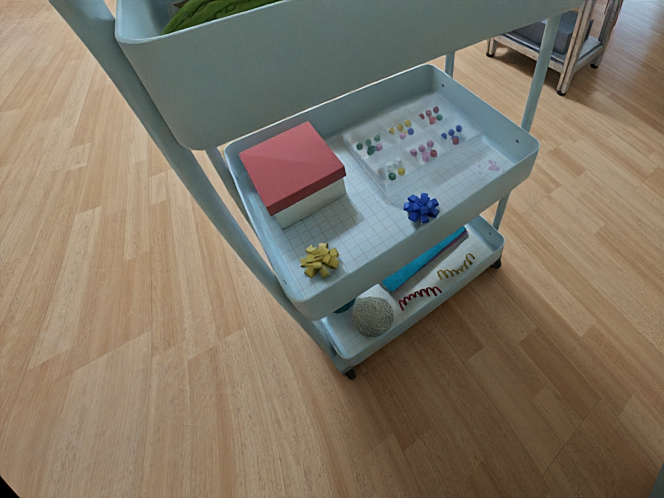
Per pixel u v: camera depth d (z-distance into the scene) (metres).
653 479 0.526
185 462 0.513
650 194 1.056
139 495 0.488
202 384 0.590
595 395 0.616
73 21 0.138
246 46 0.164
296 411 0.571
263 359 0.635
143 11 0.222
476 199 0.474
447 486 0.507
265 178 0.456
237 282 0.760
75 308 0.676
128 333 0.645
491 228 0.772
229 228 0.266
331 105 0.598
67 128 1.110
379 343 0.580
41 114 1.159
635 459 0.543
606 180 1.100
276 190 0.442
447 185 0.558
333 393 0.601
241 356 0.634
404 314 0.666
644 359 0.669
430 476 0.515
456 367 0.659
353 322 0.606
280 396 0.587
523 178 0.559
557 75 1.580
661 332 0.715
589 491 0.511
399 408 0.591
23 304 0.679
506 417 0.586
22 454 0.517
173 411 0.558
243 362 0.626
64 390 0.576
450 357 0.676
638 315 0.749
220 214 0.253
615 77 1.608
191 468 0.508
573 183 1.086
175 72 0.145
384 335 0.569
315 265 0.412
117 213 0.863
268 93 0.186
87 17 0.140
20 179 0.929
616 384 0.632
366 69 0.226
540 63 0.487
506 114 1.338
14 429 0.539
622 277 0.831
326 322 0.637
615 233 0.940
